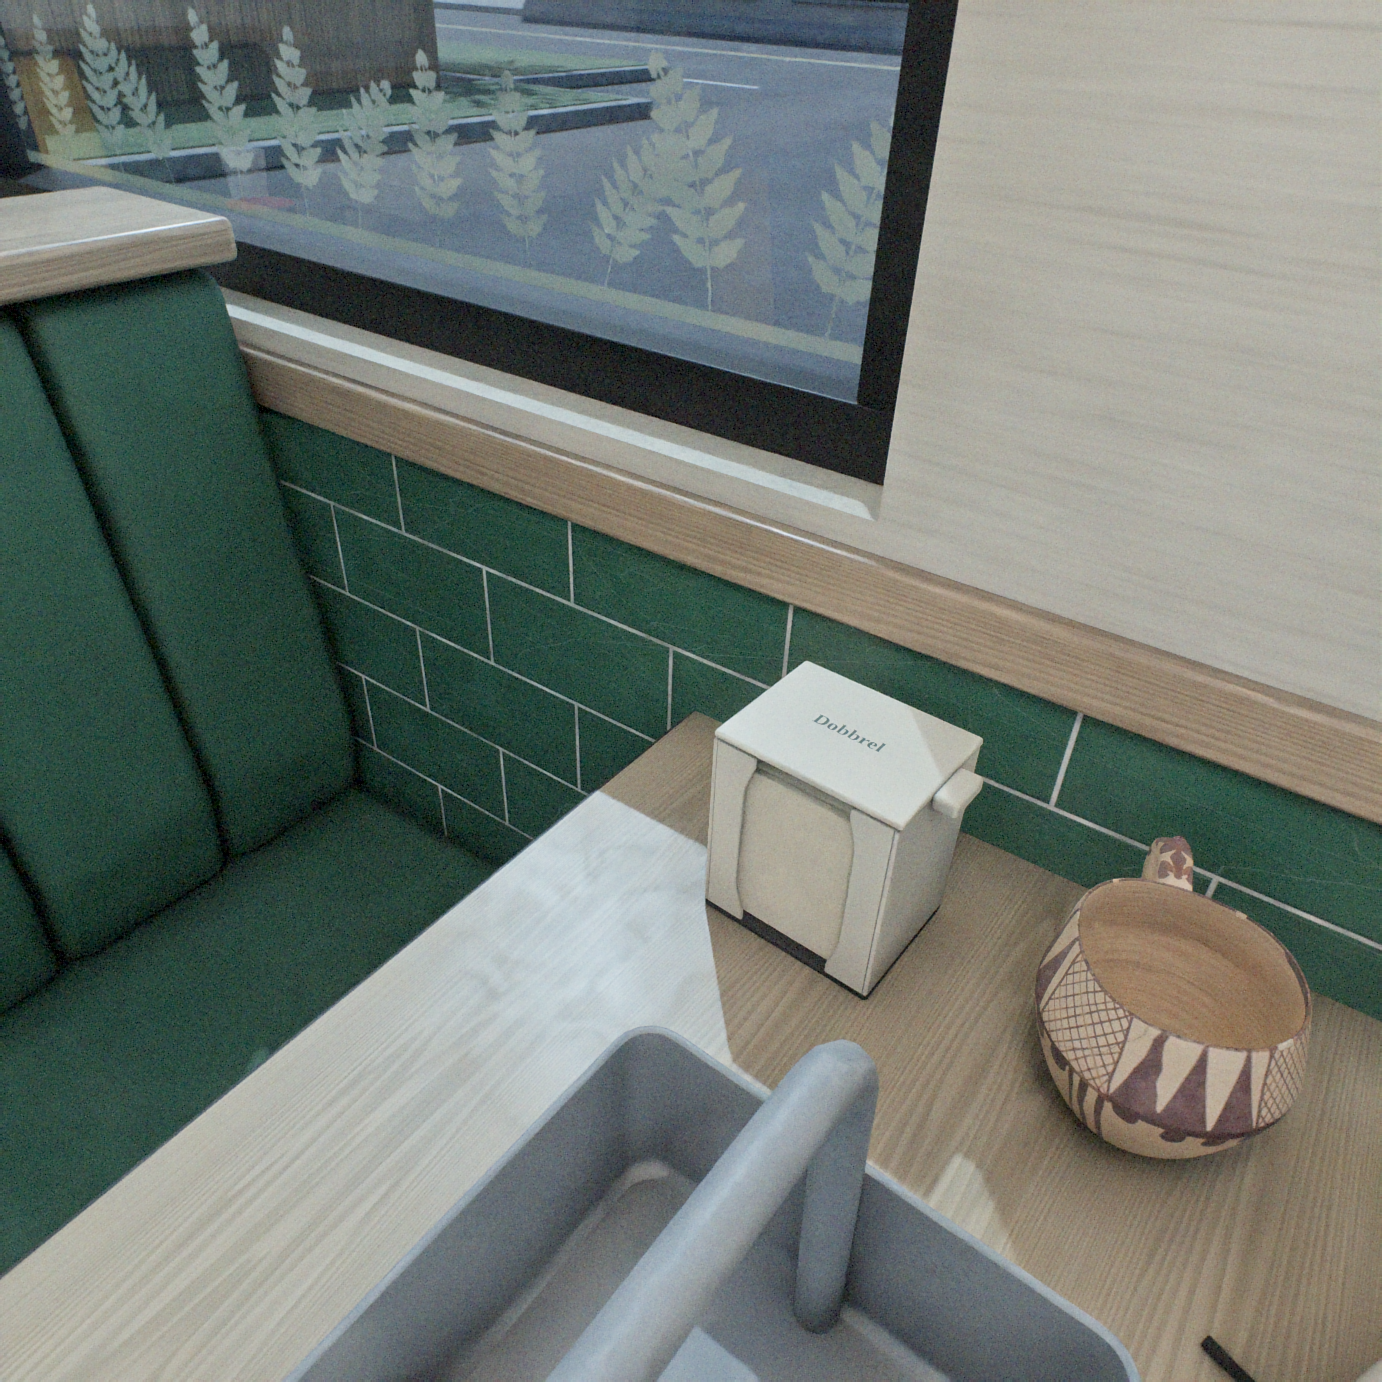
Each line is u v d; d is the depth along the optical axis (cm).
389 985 58.7
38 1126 81.9
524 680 92.5
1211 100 44.8
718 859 61.6
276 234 99.7
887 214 60.2
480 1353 43.1
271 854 107.5
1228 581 53.5
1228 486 51.5
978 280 54.0
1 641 80.3
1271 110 43.8
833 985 59.7
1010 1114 53.4
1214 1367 44.1
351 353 87.1
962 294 54.8
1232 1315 45.8
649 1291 24.6
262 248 95.4
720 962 60.8
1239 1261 47.8
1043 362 53.9
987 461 58.2
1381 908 56.0
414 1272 37.8
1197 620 55.4
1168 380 50.8
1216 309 48.3
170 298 84.9
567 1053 55.4
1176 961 54.5
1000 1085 54.7
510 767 100.5
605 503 74.9
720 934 62.5
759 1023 57.4
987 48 48.9
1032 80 48.4
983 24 48.5
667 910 63.9
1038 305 52.8
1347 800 53.3
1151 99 46.0
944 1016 58.2
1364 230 43.8
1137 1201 49.9
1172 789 60.0
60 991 92.8
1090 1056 46.6
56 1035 88.9
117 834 91.3
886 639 65.8
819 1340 44.0
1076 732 61.9
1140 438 52.8
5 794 83.4
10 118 118.9
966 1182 50.3
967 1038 57.1
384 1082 53.7
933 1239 39.8
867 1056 31.7
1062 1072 48.8
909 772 54.2
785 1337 44.0
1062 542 57.8
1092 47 46.4
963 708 65.9
